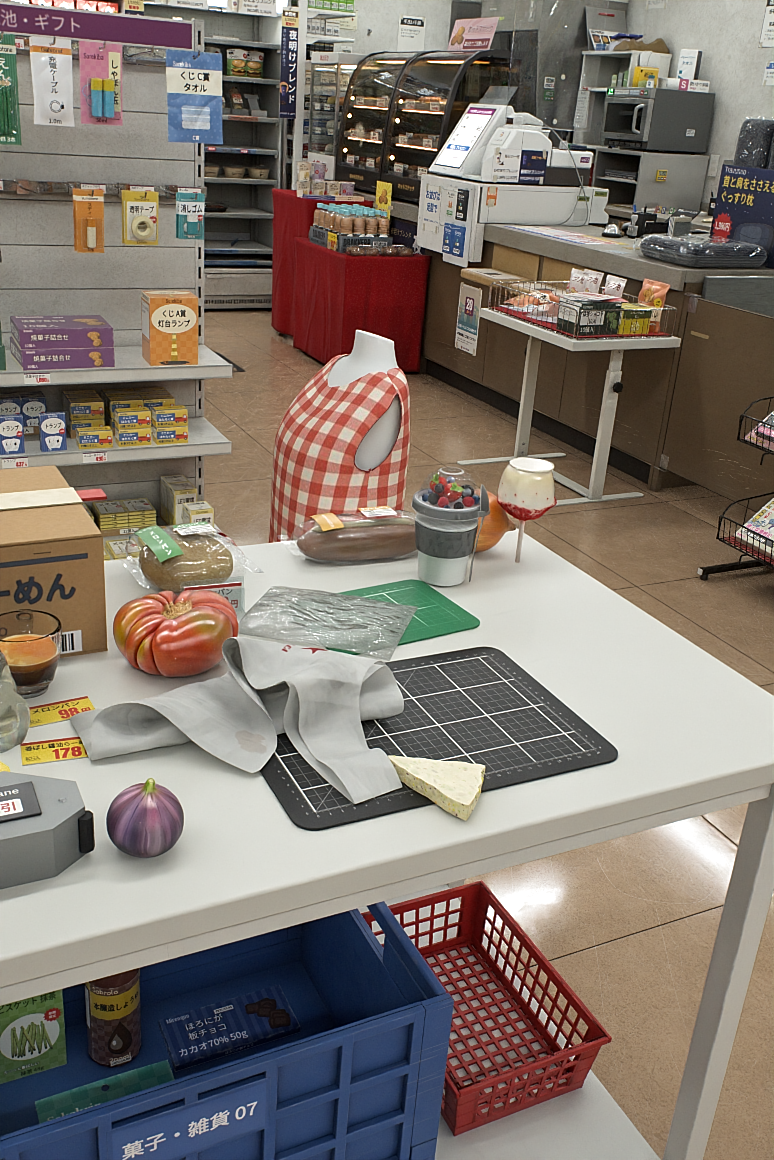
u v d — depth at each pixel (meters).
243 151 6.521
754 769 0.932
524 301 3.914
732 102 6.299
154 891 0.734
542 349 4.570
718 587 3.234
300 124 6.512
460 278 5.101
